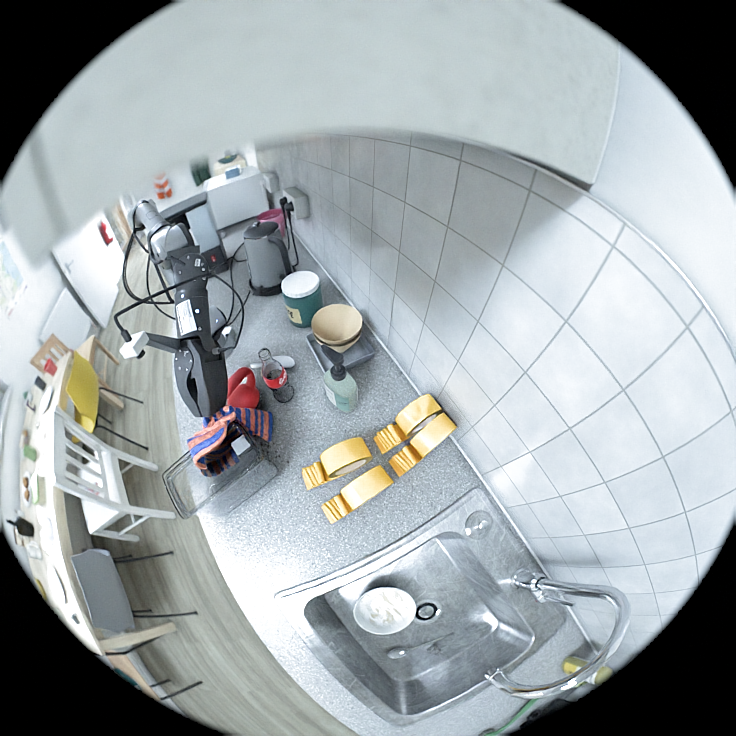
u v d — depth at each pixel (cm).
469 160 21.6
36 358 62.8
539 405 28.1
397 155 30.9
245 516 41.9
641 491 13.1
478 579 39.4
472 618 36.8
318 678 18.4
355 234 55.9
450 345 42.3
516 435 34.1
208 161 206.0
